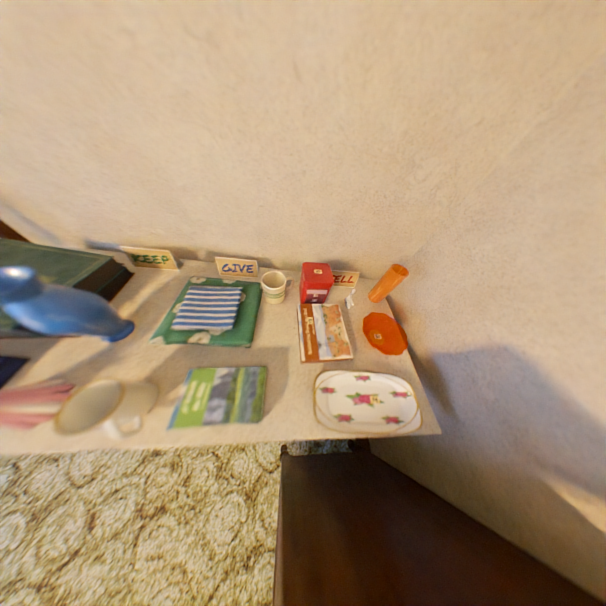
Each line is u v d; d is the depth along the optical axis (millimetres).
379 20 220
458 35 230
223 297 447
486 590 214
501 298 337
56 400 280
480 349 367
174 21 220
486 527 315
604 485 217
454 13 216
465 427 385
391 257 600
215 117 296
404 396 382
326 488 451
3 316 287
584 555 228
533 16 218
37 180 380
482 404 356
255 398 306
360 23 222
